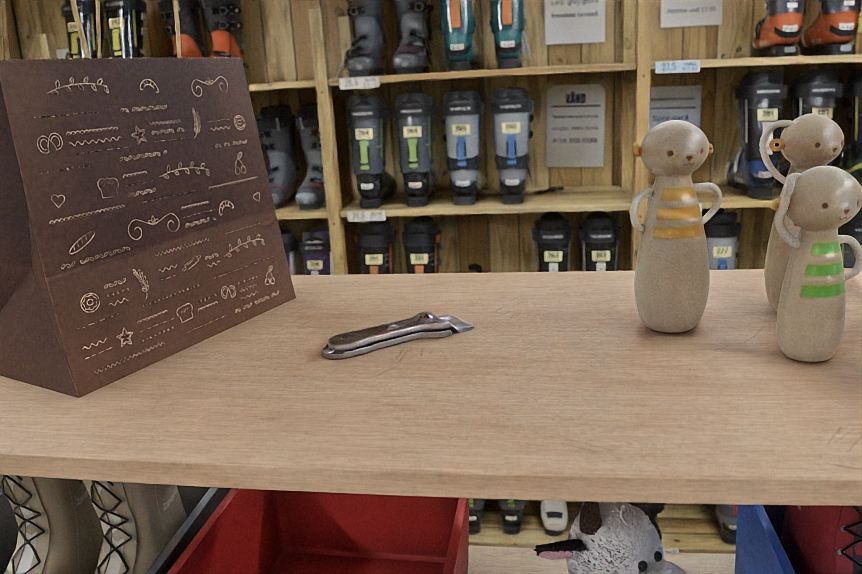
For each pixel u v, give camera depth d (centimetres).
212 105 63.1
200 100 61.7
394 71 253.7
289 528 88.2
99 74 52.0
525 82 248.3
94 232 51.7
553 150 253.5
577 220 260.1
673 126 52.4
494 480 38.3
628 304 64.5
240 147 66.2
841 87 204.1
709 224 222.2
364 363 54.3
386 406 46.8
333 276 79.7
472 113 220.3
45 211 48.0
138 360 55.2
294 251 249.4
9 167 53.4
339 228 230.8
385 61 253.1
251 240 67.0
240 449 42.1
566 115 249.4
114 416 47.3
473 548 88.1
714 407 43.9
